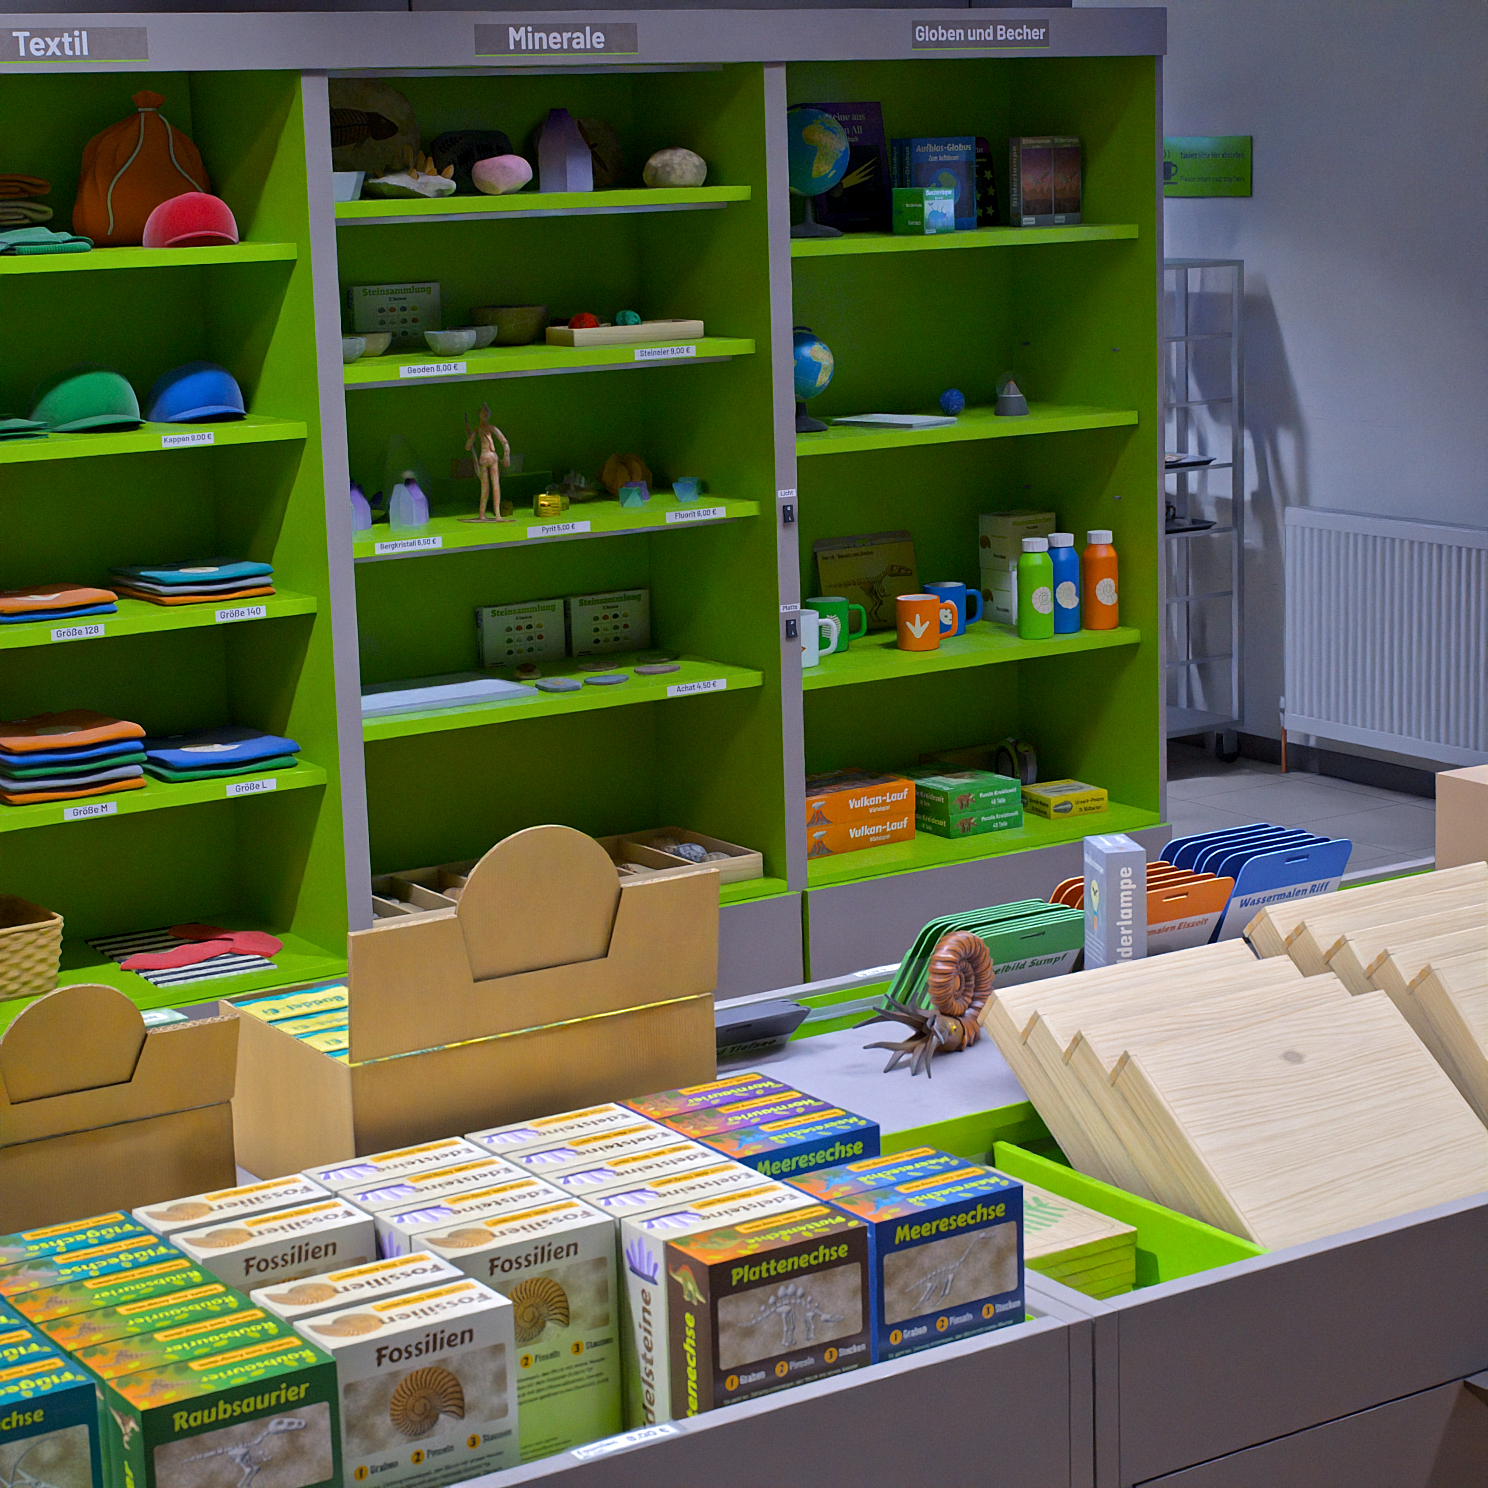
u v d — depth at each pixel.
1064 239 5.756
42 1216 2.323
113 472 5.231
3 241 4.766
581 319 5.373
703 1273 2.135
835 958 5.616
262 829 5.344
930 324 6.094
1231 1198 2.489
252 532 5.221
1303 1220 2.497
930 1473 2.221
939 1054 2.877
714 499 5.515
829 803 5.724
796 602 5.487
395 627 5.557
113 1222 2.248
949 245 5.618
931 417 5.767
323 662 5.050
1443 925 2.874
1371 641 8.143
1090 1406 2.295
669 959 2.538
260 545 5.200
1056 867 5.865
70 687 5.243
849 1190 2.268
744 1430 2.126
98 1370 1.975
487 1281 2.175
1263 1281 2.372
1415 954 2.777
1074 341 6.047
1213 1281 2.345
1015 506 6.269
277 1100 2.527
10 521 5.146
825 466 6.007
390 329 5.436
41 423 4.833
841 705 6.107
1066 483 6.123
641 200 5.262
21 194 4.930
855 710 6.127
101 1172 2.343
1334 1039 2.658
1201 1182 2.510
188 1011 4.943
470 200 5.089
